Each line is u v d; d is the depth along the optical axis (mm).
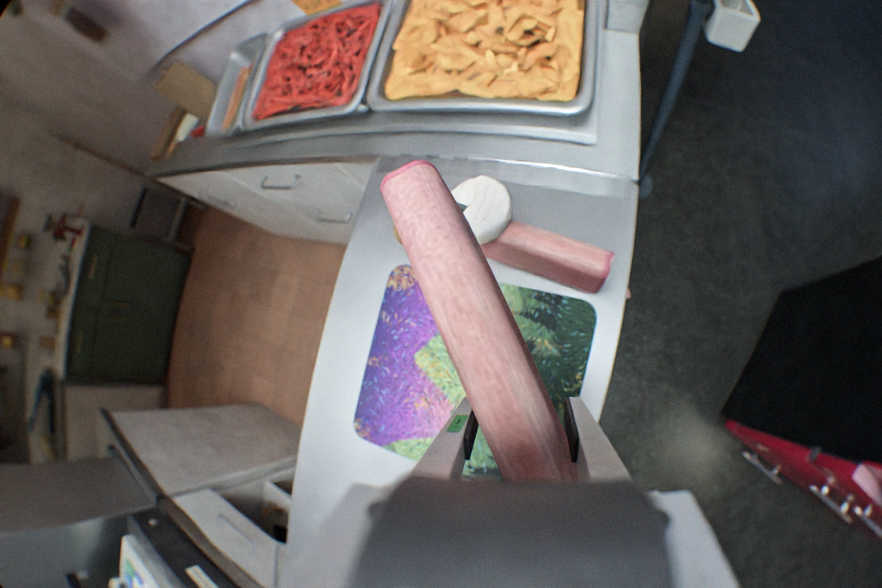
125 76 635
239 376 1682
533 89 345
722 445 955
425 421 402
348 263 477
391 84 412
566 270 313
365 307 456
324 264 1606
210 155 687
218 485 799
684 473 985
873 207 790
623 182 379
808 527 712
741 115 1099
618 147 388
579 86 360
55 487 377
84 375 1260
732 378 990
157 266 1740
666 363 1086
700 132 1160
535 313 386
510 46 352
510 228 310
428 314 425
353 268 473
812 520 713
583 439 106
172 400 1896
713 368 1023
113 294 1444
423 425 402
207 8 434
